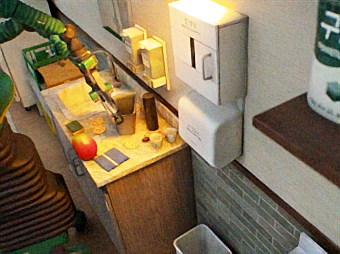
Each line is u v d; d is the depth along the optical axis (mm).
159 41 1615
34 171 1660
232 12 1090
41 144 3123
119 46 2145
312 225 1198
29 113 3532
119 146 1765
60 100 2124
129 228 1853
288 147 654
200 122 1300
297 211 1248
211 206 1903
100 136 1834
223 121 1251
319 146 634
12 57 3178
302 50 939
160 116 1961
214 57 1075
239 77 1168
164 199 1904
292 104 744
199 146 1364
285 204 1283
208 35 1055
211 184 1787
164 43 1604
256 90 1177
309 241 1177
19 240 1819
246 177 1460
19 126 3355
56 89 2241
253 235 1616
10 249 1824
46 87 2800
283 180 1247
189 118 1360
